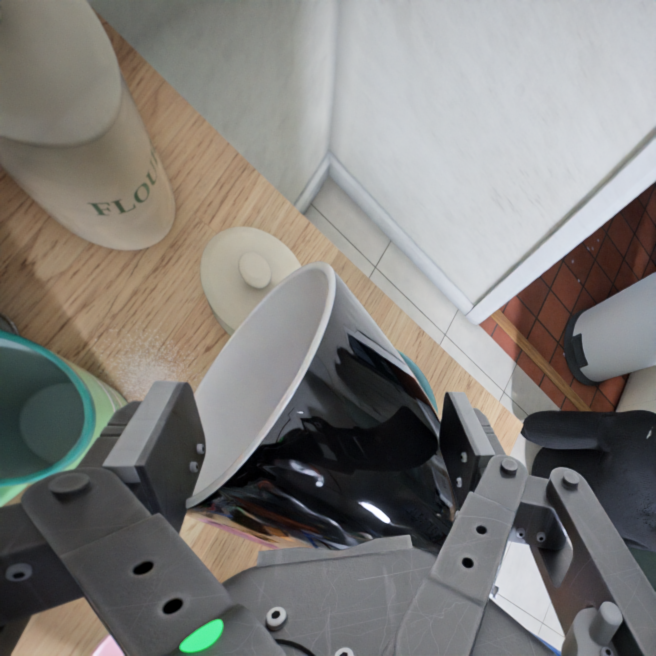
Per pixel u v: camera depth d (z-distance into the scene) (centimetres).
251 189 41.1
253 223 41.2
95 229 33.3
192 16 53.1
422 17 78.6
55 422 34.4
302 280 13.7
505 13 71.0
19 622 7.6
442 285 143.9
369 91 97.4
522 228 105.8
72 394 34.8
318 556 7.5
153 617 5.4
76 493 7.1
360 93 99.3
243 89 69.0
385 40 85.9
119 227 33.5
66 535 6.6
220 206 39.8
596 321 163.3
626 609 8.0
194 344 38.9
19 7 23.9
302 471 10.3
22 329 33.8
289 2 69.7
